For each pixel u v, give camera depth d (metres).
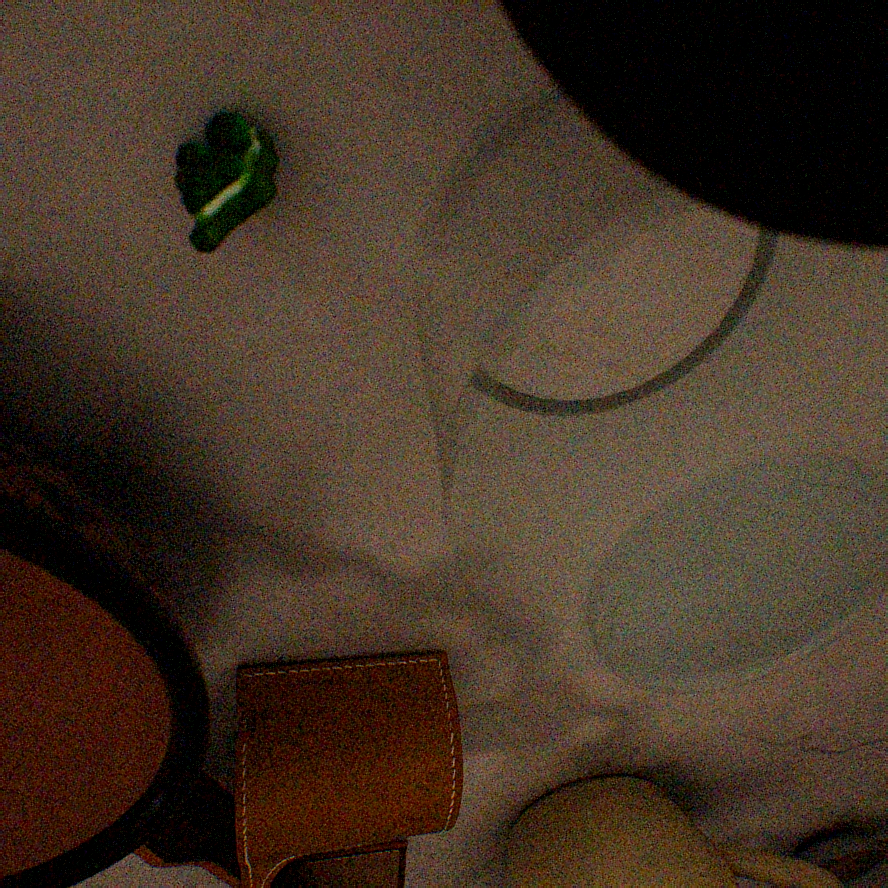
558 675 0.286
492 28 0.149
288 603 0.235
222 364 0.182
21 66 0.138
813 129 0.056
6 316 0.165
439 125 0.158
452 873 0.370
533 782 0.331
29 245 0.157
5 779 0.196
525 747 0.312
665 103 0.061
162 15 0.138
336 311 0.179
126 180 0.153
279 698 0.238
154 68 0.142
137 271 0.165
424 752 0.231
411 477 0.214
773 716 0.336
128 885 0.318
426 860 0.356
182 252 0.164
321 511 0.215
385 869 0.327
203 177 0.133
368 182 0.163
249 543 0.217
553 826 0.320
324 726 0.232
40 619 0.181
